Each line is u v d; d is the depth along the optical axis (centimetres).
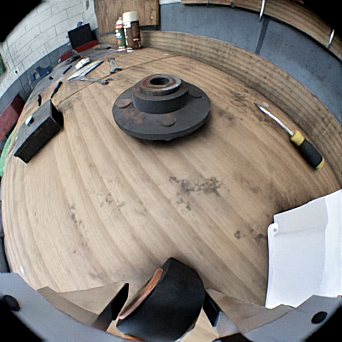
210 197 13.4
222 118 18.8
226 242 11.3
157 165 15.0
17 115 74.2
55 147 16.4
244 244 11.1
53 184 13.5
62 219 11.6
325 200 5.4
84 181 13.9
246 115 19.7
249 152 16.1
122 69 28.8
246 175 14.6
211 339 5.4
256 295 8.1
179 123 13.8
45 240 10.0
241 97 22.4
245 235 11.5
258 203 13.0
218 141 16.7
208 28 21.8
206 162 15.3
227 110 19.9
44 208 11.9
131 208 12.8
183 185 14.0
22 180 13.4
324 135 14.6
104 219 12.1
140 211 12.7
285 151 16.6
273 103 23.0
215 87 23.5
